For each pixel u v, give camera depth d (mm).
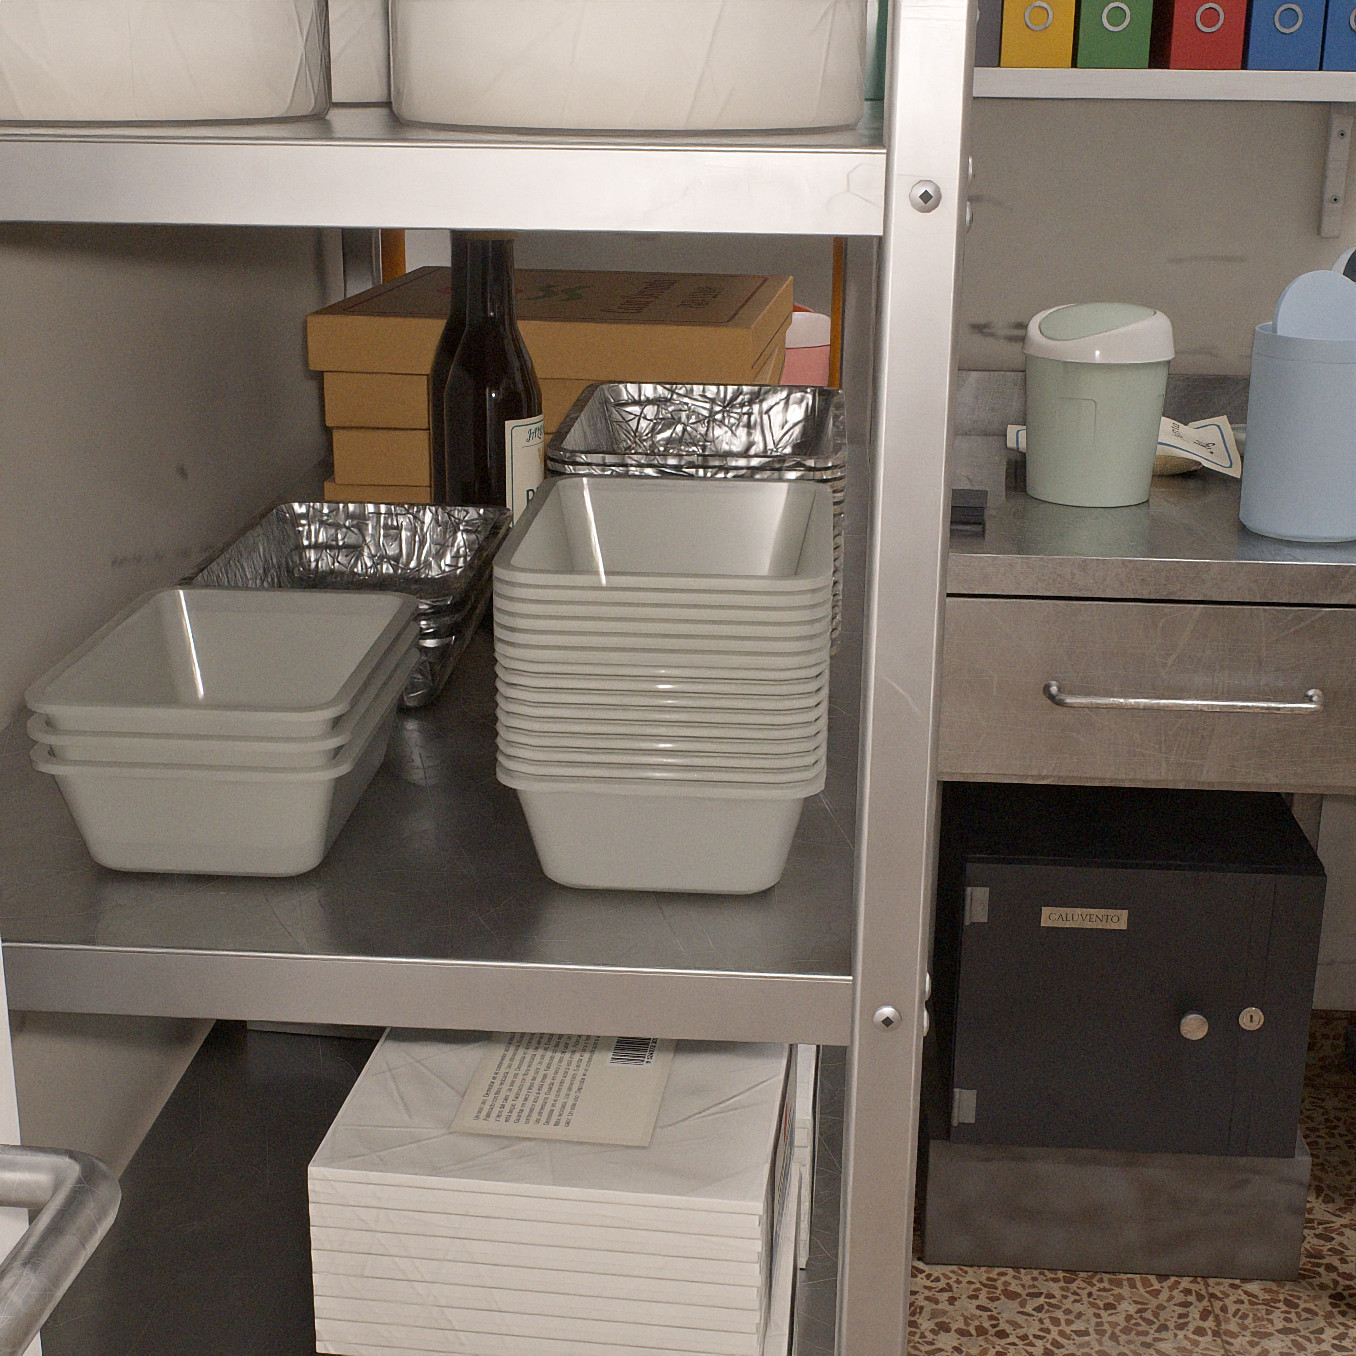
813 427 1165
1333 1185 2487
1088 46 2130
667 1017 772
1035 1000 2201
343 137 683
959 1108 2245
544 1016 775
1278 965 2168
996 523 2073
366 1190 874
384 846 876
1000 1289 2275
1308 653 1960
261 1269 1128
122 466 1250
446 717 1040
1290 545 1996
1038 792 2355
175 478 1355
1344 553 1967
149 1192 1201
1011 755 2013
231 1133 1266
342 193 687
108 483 1226
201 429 1409
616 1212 861
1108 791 2360
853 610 1240
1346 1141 2587
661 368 1337
